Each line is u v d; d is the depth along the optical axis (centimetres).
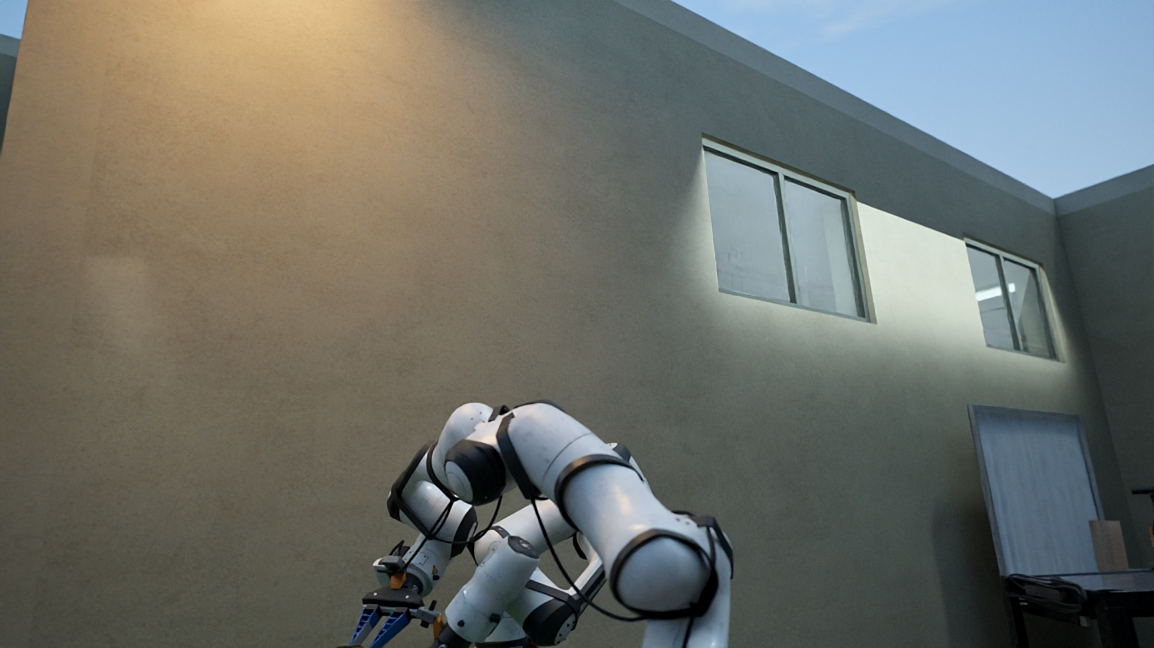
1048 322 477.2
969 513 350.6
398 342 194.1
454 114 223.8
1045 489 374.8
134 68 171.0
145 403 155.6
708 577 87.3
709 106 304.5
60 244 153.4
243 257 175.3
